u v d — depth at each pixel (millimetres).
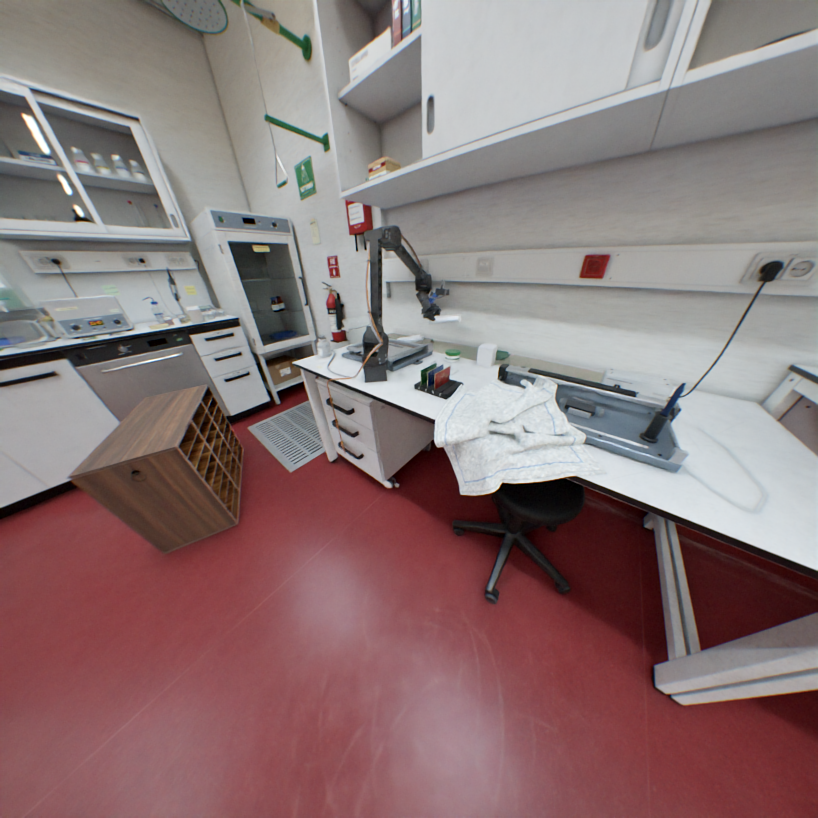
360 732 576
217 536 1082
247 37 1300
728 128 509
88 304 1244
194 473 923
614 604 816
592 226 791
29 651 684
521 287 1034
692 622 656
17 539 1028
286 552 1025
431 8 564
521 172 805
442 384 821
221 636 752
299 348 2764
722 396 752
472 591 885
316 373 1017
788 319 604
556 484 751
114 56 1299
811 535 326
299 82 1228
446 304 1313
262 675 671
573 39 454
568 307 954
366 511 1224
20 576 885
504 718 593
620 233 754
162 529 944
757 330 650
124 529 1097
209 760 526
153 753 530
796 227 534
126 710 591
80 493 1294
